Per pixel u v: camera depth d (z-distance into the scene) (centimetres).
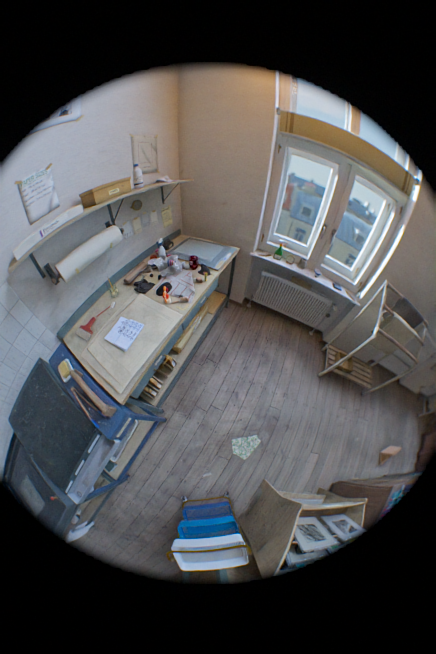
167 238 146.0
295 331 196.9
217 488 93.2
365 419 114.2
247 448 117.4
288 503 47.2
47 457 33.8
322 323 180.4
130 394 68.8
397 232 49.7
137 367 73.1
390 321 75.1
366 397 132.2
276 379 159.9
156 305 96.6
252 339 189.3
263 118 40.9
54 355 73.5
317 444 111.2
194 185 116.8
